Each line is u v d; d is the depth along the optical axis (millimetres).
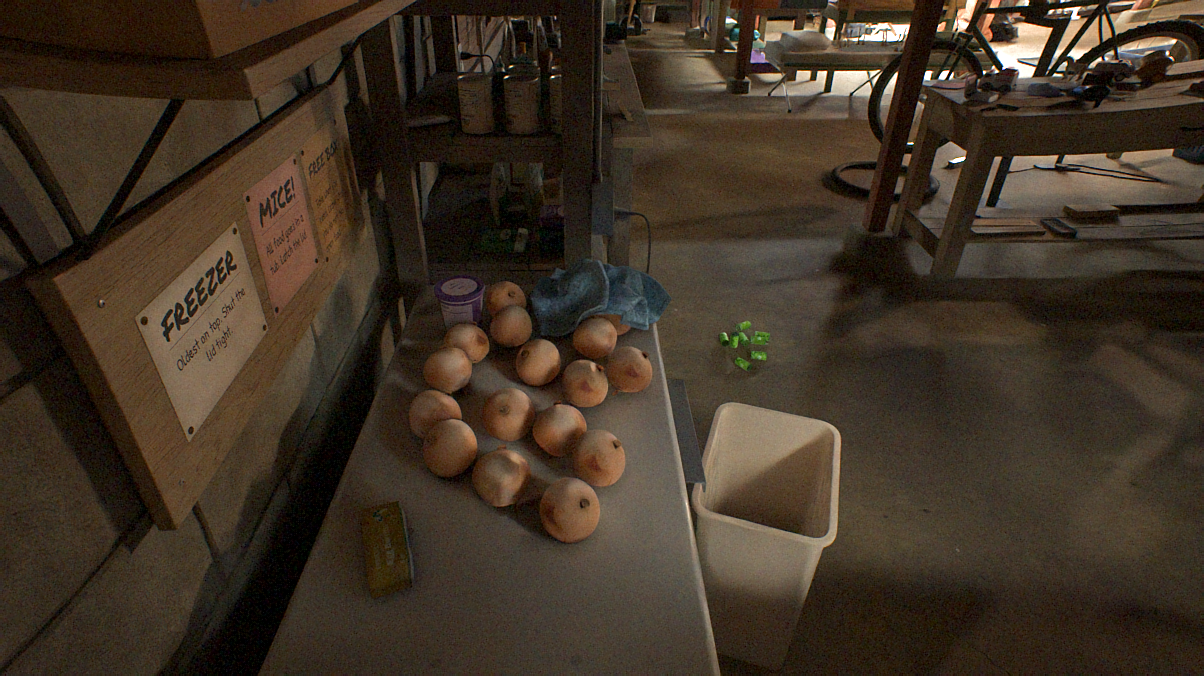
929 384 2628
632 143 2341
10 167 572
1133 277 3384
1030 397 2565
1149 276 3392
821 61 5786
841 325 2988
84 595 649
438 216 1882
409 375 1235
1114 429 2422
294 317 1003
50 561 613
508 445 1077
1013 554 1952
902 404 2522
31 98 594
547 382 1188
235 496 896
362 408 1410
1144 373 2709
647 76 7207
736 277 3364
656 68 7551
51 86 424
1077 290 3273
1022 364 2747
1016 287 3295
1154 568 1949
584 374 1114
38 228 583
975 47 5816
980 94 3087
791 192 4354
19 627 598
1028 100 3081
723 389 2588
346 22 597
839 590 1840
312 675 760
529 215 1827
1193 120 2975
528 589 854
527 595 847
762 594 1507
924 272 3422
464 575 871
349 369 1334
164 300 691
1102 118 2886
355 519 949
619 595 848
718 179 4554
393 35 1345
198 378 751
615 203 2520
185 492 730
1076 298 3207
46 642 621
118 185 677
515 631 806
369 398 1455
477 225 1844
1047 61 3706
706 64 7747
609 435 989
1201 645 1788
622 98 2781
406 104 1773
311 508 1146
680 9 10722
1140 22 9299
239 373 842
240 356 843
